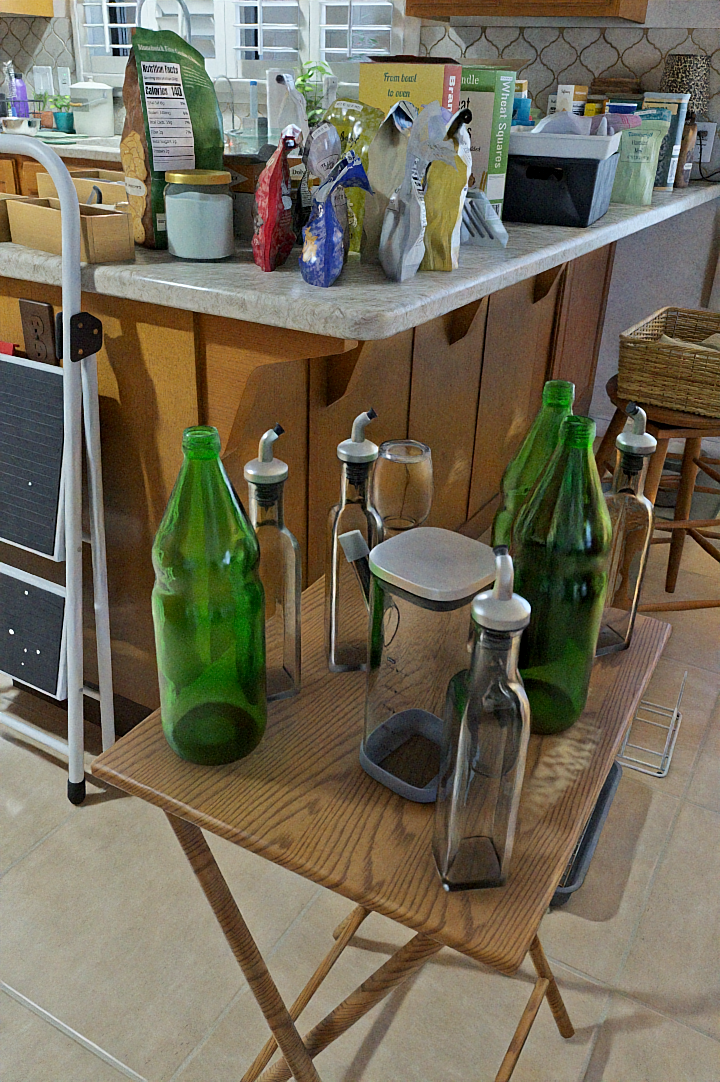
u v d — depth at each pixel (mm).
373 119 1369
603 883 1464
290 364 1496
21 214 1362
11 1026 1209
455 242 1335
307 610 938
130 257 1317
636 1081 1171
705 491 2510
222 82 3546
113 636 1632
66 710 1809
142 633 1585
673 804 1632
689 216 2919
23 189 3538
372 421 1813
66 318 1277
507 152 1729
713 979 1311
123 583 1558
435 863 639
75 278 1260
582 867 1409
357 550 691
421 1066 1180
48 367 1368
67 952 1314
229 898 762
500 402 2458
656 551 2533
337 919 1383
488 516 2594
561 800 700
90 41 3801
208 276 1224
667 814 1609
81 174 1829
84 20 3762
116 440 1426
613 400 1849
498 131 1690
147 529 1471
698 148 2822
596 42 2854
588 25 2853
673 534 2212
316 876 632
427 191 1279
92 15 3805
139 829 1534
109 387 1388
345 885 622
